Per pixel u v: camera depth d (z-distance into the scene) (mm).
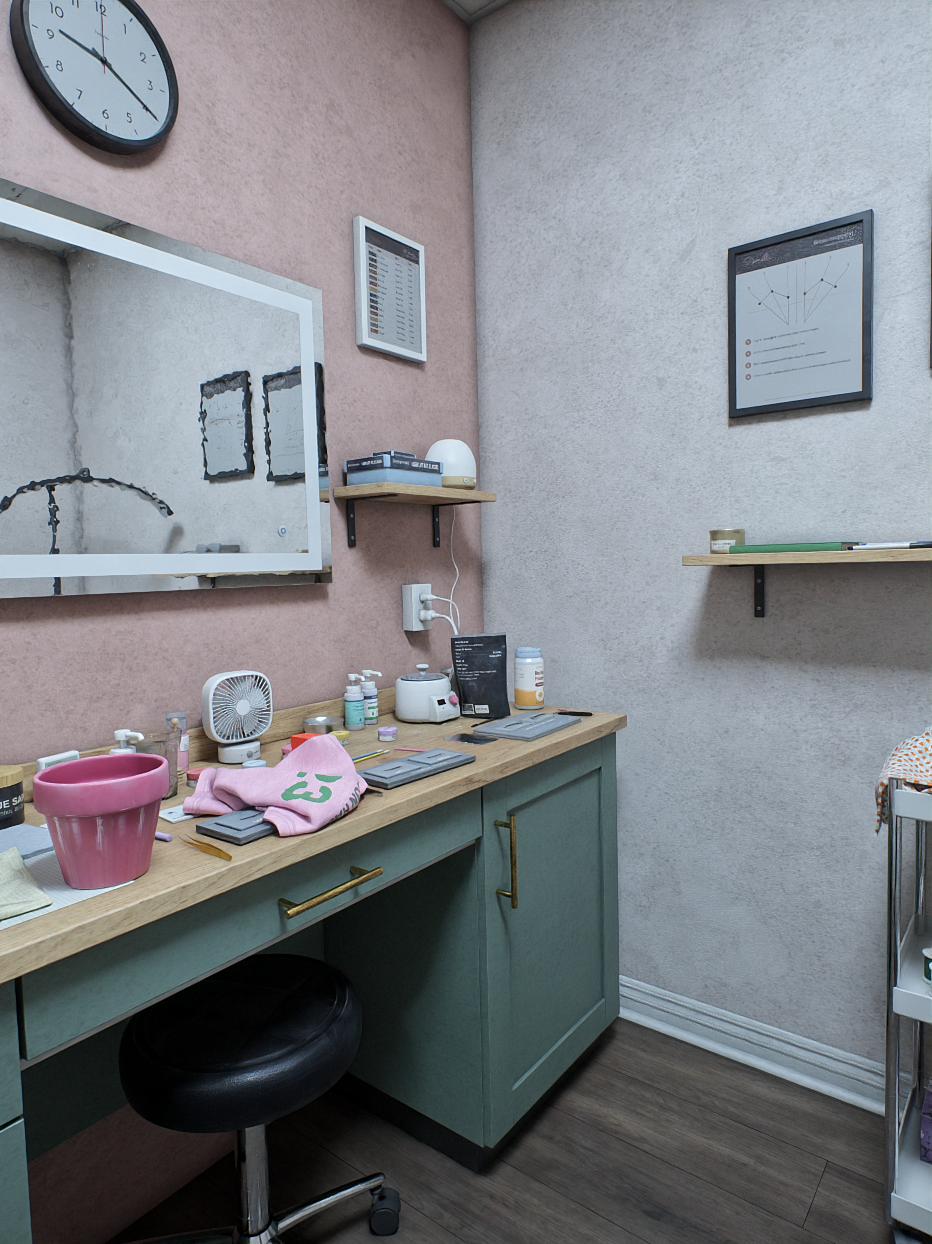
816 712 1617
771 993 1716
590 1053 1784
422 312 1880
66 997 782
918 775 1254
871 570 1535
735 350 1649
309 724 1607
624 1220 1331
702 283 1705
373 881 1134
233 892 940
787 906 1681
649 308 1784
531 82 1936
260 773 1106
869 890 1577
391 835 1163
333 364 1685
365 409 1765
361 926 1562
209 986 1220
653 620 1830
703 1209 1349
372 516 1789
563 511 1962
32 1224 1217
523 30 1940
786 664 1649
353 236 1725
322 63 1644
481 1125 1398
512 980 1447
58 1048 794
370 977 1556
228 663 1485
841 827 1602
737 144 1639
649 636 1839
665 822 1846
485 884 1359
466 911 1386
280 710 1579
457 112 2009
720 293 1682
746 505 1678
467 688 1732
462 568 2063
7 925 768
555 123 1902
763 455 1649
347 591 1731
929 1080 1425
